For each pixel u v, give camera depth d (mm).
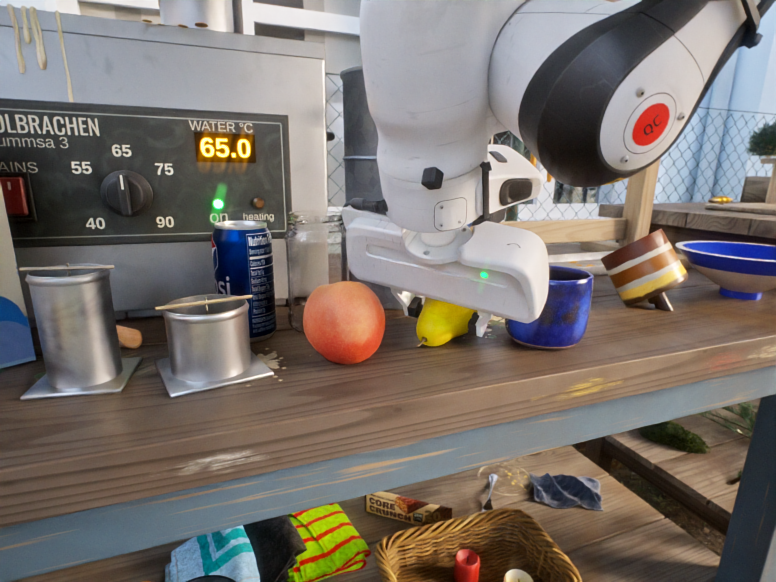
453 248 423
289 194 565
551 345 487
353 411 367
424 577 830
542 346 492
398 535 837
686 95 264
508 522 896
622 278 641
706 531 1245
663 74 252
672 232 1092
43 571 352
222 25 606
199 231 539
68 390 381
